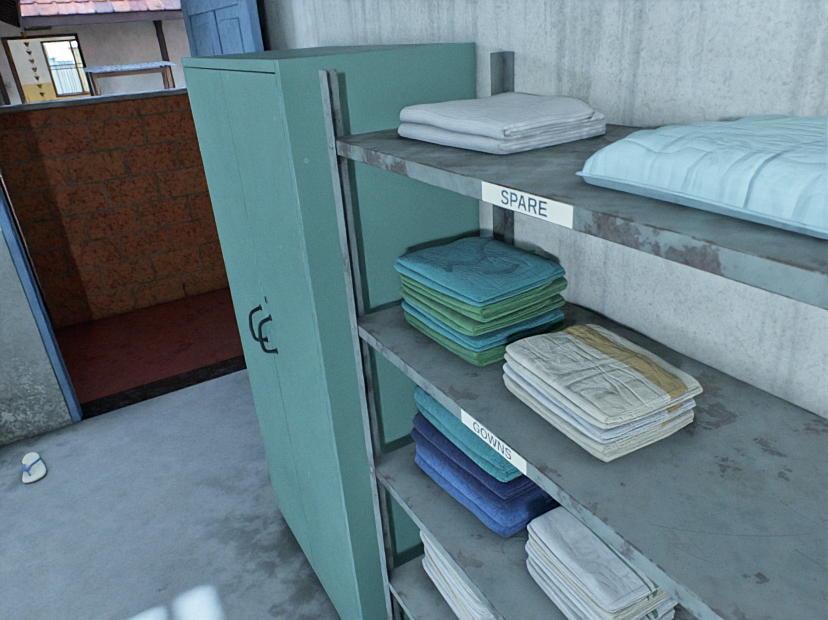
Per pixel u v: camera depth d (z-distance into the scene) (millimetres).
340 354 1448
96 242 4408
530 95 1058
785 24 802
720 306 1001
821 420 890
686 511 747
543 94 1219
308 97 1205
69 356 4069
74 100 4057
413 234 1441
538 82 1222
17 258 2938
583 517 773
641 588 967
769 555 679
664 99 987
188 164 4553
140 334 4308
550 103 970
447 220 1478
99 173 4272
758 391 967
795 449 837
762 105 855
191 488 2782
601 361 927
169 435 3171
